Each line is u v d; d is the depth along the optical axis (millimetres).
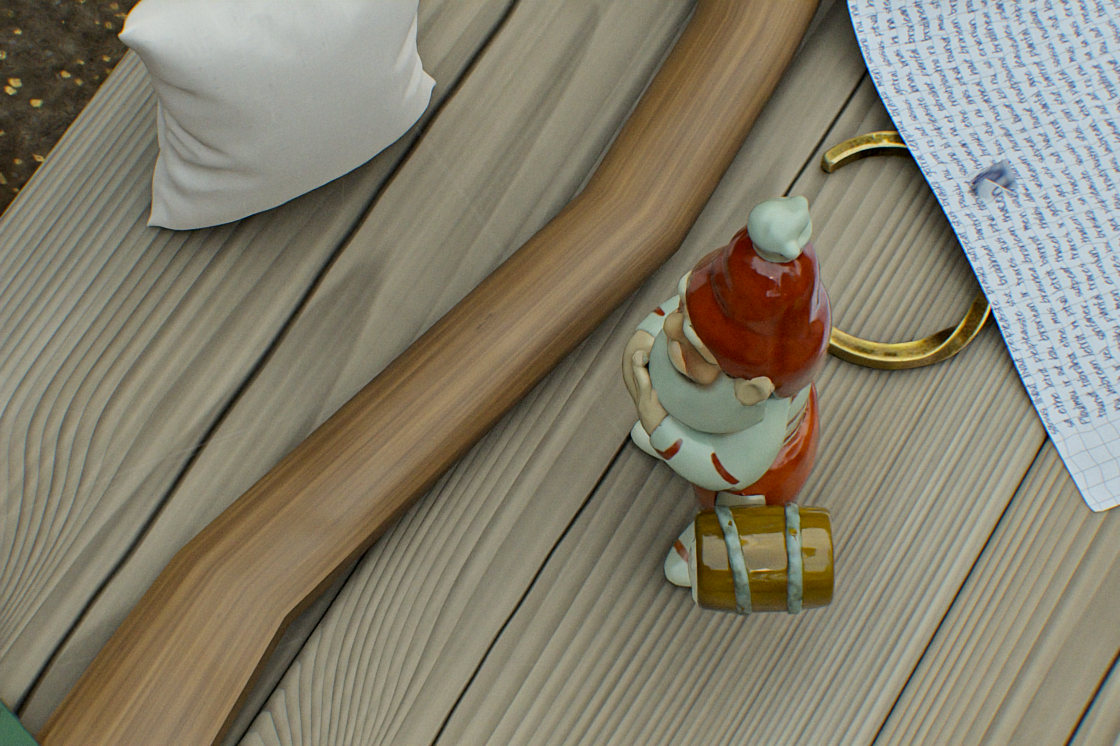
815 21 910
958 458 849
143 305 863
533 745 809
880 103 898
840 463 847
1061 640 826
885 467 847
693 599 781
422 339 844
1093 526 841
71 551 830
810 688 818
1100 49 907
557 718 813
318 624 824
